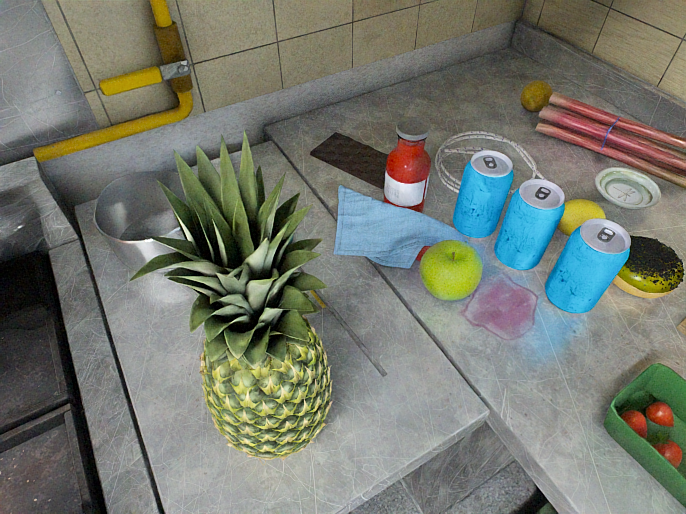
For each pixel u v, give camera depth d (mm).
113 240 614
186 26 712
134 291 646
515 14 1046
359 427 521
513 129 888
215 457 501
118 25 665
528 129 887
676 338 592
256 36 777
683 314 616
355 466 495
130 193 703
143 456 538
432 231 685
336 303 630
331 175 803
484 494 1299
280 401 396
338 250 690
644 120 894
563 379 557
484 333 599
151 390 551
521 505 1281
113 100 729
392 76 987
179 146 842
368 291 643
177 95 775
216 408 423
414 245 655
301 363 405
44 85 666
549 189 600
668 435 512
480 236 692
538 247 618
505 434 533
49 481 527
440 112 926
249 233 325
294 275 362
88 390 588
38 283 682
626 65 899
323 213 743
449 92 974
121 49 687
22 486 524
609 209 745
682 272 614
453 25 976
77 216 743
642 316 614
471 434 1209
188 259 300
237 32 757
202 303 321
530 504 1282
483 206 647
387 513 1270
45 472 533
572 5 947
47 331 630
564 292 591
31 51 632
